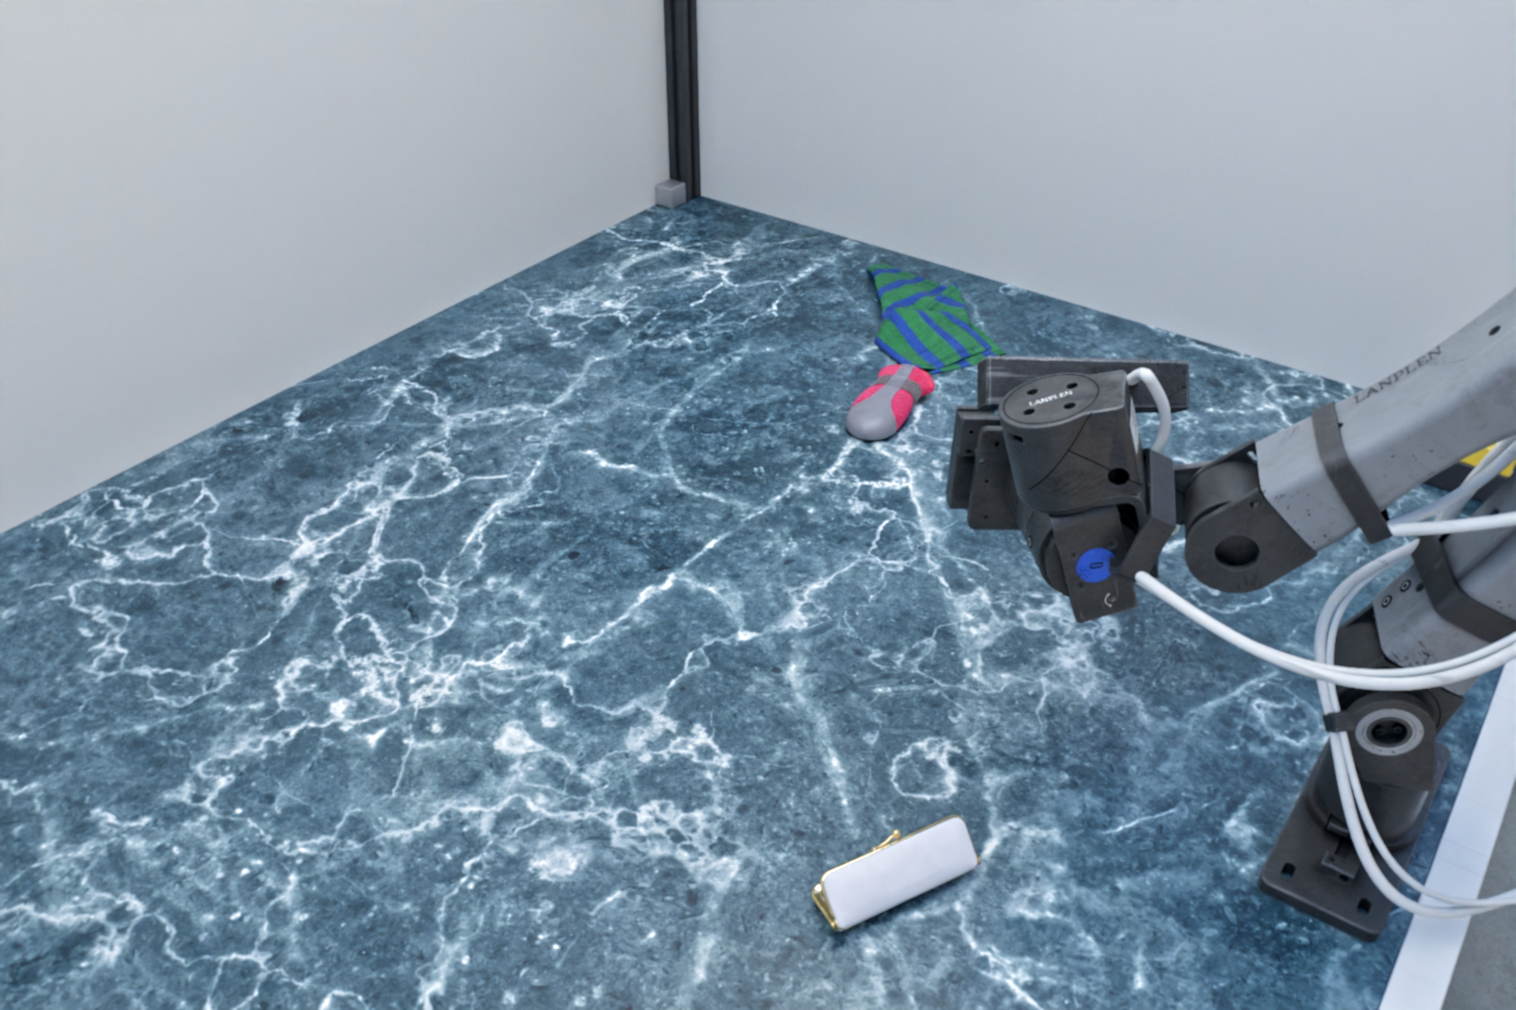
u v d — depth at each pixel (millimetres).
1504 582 700
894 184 1530
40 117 1010
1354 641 788
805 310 1446
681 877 816
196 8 1084
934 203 1510
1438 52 1132
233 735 912
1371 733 768
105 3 1020
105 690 947
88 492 1152
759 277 1513
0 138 990
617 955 769
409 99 1303
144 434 1185
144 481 1167
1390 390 692
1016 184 1437
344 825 847
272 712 931
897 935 781
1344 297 1283
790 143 1589
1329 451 687
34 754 894
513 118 1429
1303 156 1242
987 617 1022
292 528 1110
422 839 838
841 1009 740
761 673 968
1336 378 1327
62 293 1074
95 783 873
